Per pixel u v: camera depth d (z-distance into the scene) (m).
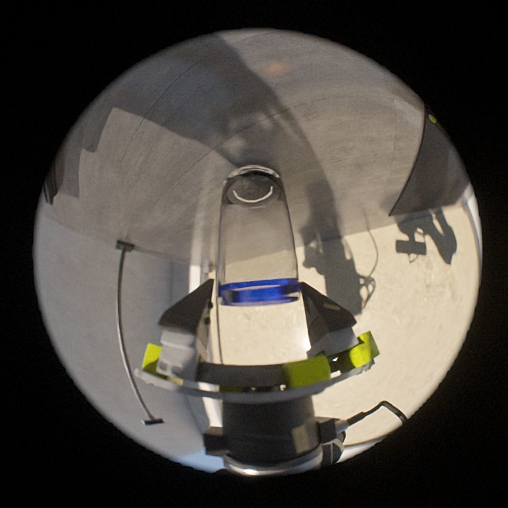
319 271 0.356
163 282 0.763
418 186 0.107
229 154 0.118
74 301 0.206
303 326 0.339
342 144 0.098
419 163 0.068
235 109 0.071
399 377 0.121
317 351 0.080
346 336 0.071
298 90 0.052
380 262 0.270
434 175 0.063
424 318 0.146
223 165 0.131
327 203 0.203
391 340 0.195
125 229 0.215
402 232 0.242
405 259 0.227
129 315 0.503
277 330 0.373
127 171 0.098
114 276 0.480
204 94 0.052
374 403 0.122
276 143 0.108
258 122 0.085
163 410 0.333
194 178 0.142
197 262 0.499
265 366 0.070
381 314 0.237
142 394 0.307
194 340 0.064
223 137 0.098
